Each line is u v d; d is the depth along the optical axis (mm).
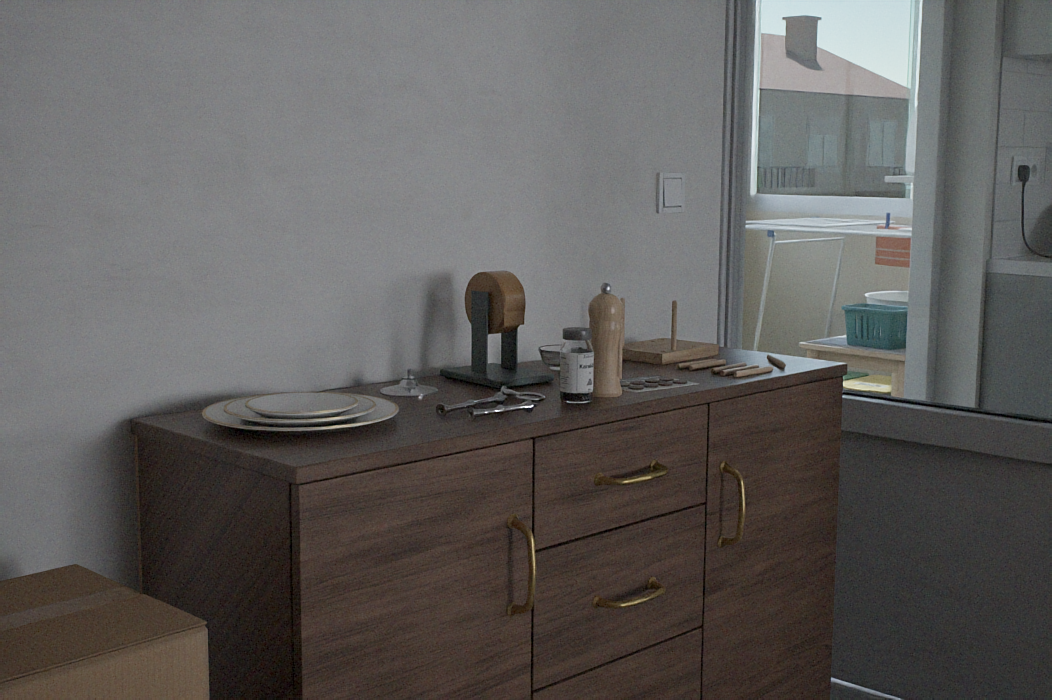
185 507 1785
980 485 2549
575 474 1934
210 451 1714
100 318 1838
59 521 1827
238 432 1774
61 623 1476
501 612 1855
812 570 2413
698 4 2677
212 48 1917
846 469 2743
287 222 2038
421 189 2219
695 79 2694
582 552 1963
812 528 2399
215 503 1729
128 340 1871
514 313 2155
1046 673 2497
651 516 2069
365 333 2167
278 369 2054
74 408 1825
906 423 2606
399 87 2164
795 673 2409
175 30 1873
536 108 2387
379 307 2182
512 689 1887
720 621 2227
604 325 2041
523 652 1895
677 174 2672
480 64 2282
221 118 1939
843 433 2739
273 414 1777
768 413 2263
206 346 1961
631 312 2629
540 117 2397
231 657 1735
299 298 2068
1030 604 2505
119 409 1873
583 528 1959
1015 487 2502
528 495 1869
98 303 1834
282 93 2008
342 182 2103
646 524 2062
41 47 1741
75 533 1845
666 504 2092
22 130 1734
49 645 1409
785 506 2330
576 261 2502
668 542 2105
